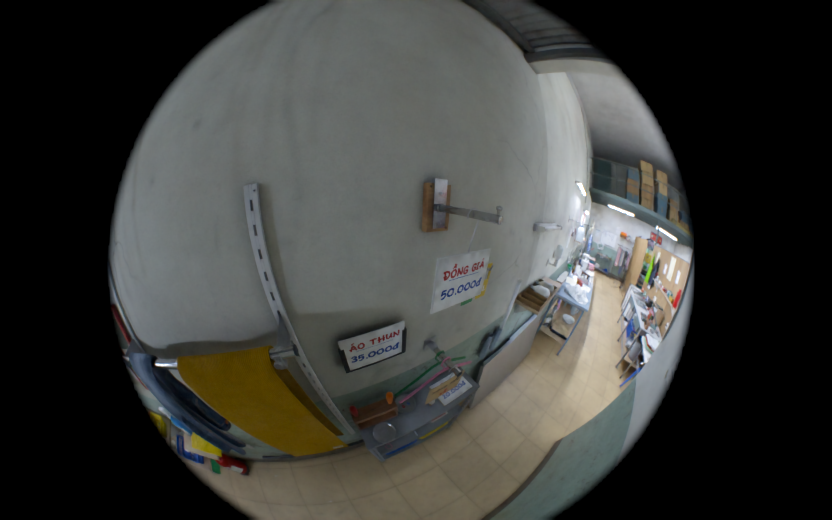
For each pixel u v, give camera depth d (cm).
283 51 11.6
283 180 27.0
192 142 11.1
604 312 216.1
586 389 98.5
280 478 43.0
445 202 44.9
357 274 42.8
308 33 10.7
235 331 30.0
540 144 66.2
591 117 146.3
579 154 137.0
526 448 72.4
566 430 67.8
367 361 51.5
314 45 14.2
